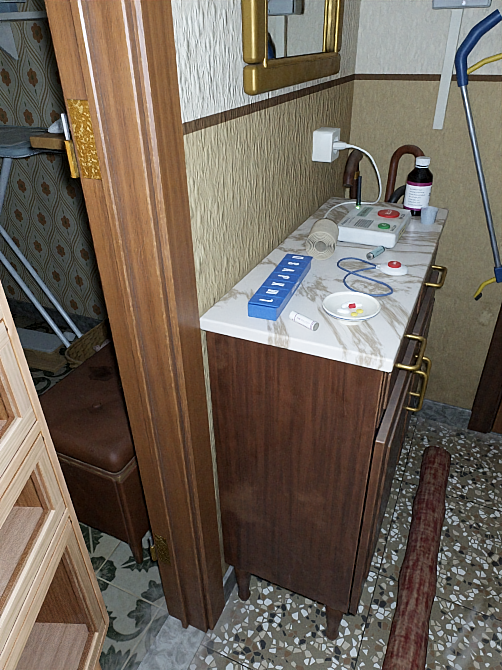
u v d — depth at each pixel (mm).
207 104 669
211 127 691
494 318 1456
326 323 727
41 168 1918
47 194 1973
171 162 597
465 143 1265
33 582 697
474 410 1620
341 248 978
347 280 851
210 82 664
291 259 872
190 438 807
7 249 2247
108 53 519
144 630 1128
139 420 821
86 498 1181
